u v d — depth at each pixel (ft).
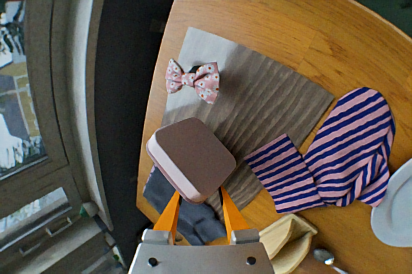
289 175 0.767
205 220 1.251
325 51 0.507
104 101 1.365
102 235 2.749
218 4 0.654
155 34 1.351
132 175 2.536
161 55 0.952
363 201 0.546
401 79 0.355
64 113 1.473
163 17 1.279
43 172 1.541
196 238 1.450
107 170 1.943
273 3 0.533
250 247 0.334
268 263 0.284
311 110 0.622
